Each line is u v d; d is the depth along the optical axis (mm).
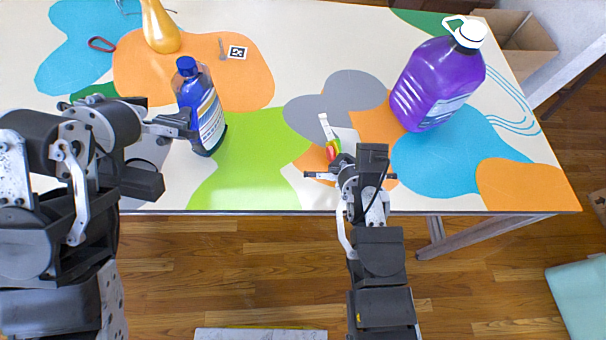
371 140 726
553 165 765
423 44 627
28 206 228
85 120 288
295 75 798
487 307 1343
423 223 1503
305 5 953
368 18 964
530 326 1327
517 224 839
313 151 689
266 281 1273
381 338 336
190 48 795
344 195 407
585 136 1963
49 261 231
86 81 699
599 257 1206
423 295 1331
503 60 951
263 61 808
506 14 1415
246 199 610
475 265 1431
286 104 746
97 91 690
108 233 299
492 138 782
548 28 1419
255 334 770
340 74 823
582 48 1263
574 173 1795
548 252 1516
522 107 856
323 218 1445
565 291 1344
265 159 662
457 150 747
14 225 227
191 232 1331
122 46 767
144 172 342
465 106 827
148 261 1250
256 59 808
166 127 347
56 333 270
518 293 1393
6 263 232
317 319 1228
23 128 231
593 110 2101
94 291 266
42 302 248
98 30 783
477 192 694
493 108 838
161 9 693
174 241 1302
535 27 1405
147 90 710
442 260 1422
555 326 1342
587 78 1653
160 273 1234
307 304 1251
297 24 902
